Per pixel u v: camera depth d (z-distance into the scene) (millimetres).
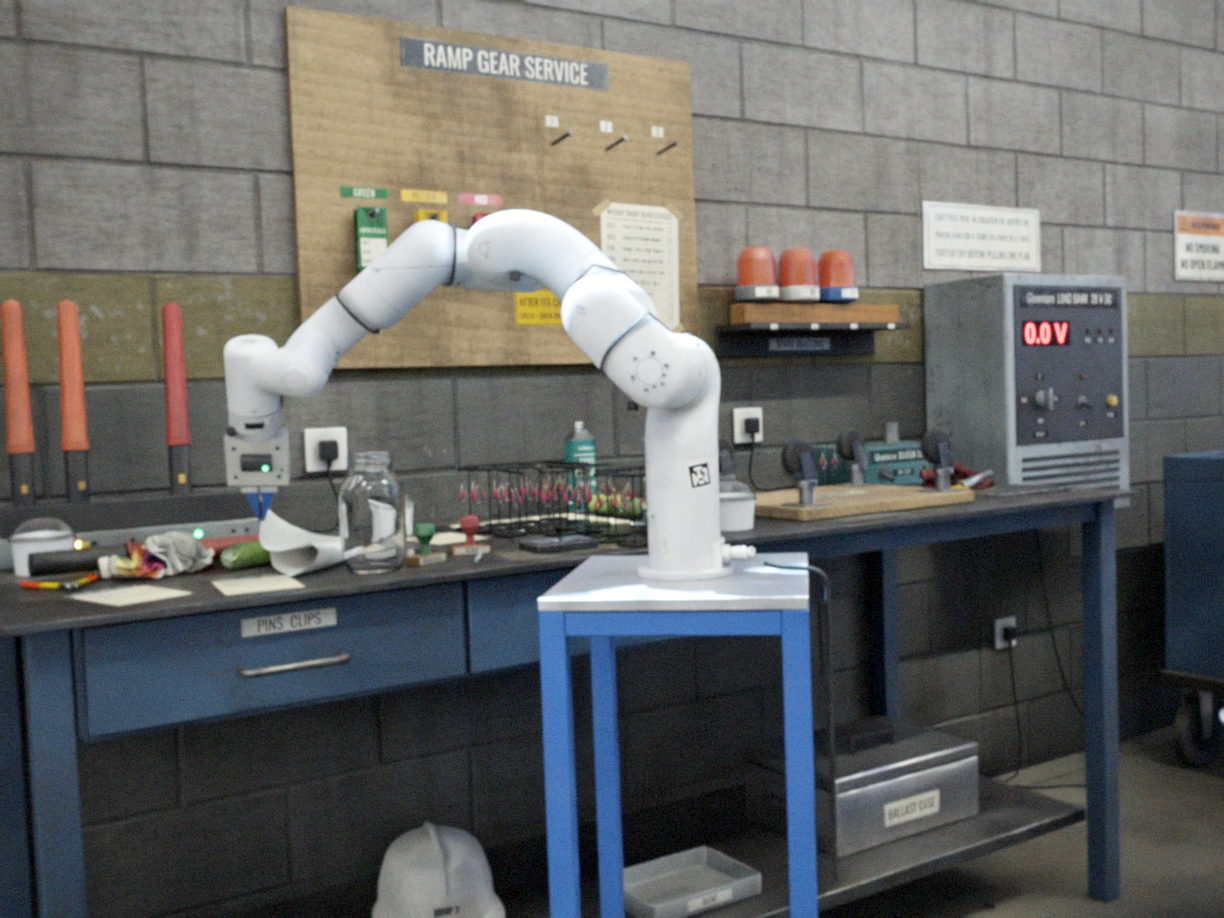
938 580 3346
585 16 2704
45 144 2123
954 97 3331
